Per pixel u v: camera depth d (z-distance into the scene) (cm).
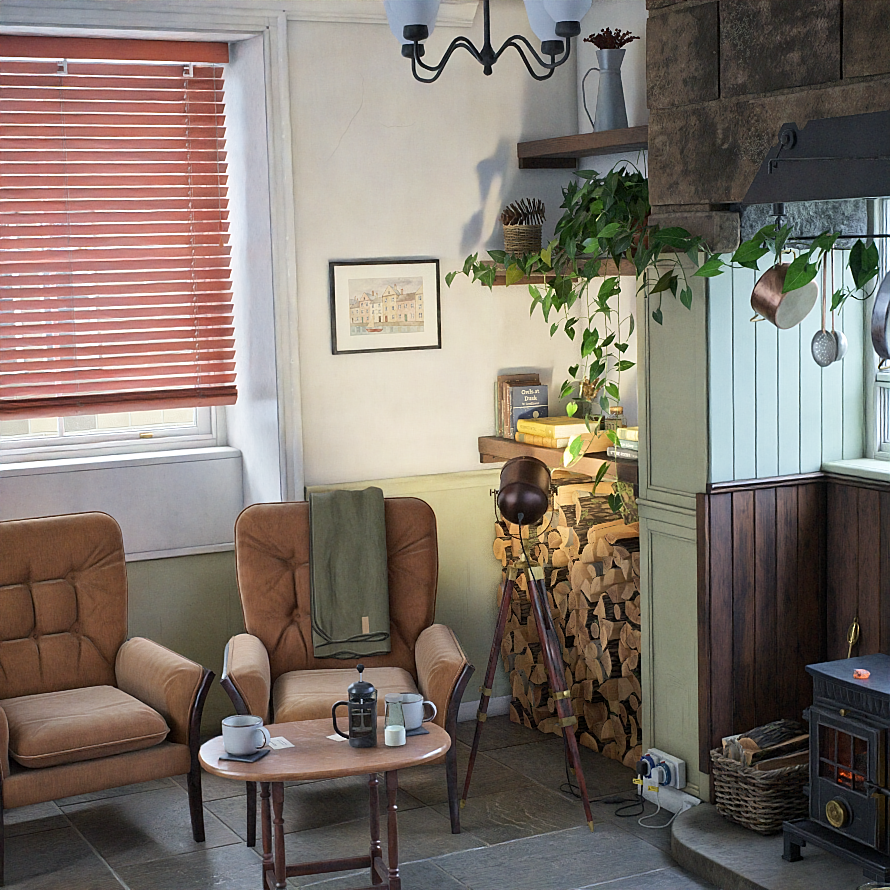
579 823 513.2
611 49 572.4
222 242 593.9
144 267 587.4
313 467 592.0
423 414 609.9
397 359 603.1
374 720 433.7
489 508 624.8
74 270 576.5
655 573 524.4
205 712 617.1
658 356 513.6
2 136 561.7
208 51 584.0
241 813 531.0
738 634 503.6
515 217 603.9
